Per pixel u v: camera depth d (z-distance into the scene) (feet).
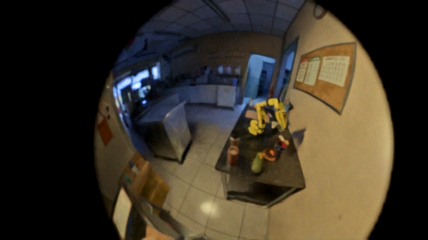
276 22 2.201
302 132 2.172
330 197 0.760
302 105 2.264
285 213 1.903
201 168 4.105
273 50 5.863
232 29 4.347
